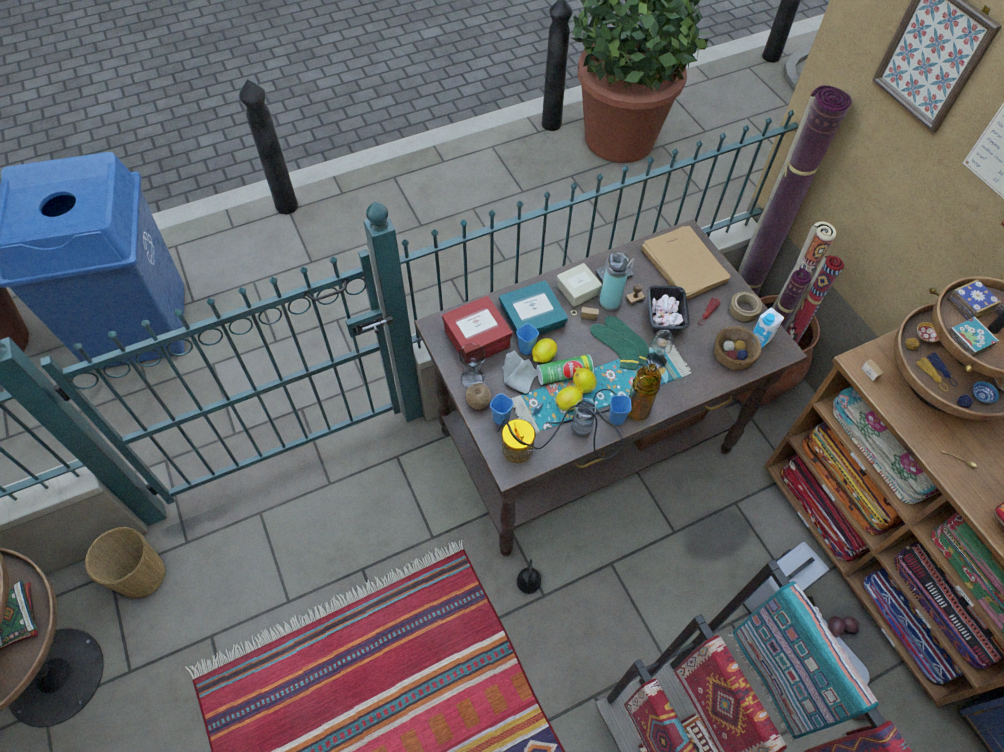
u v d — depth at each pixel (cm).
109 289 301.8
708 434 310.6
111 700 268.5
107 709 266.9
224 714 266.3
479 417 245.0
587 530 306.9
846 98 259.4
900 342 231.0
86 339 324.1
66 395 231.2
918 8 227.7
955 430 232.8
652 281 277.5
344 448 325.2
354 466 320.7
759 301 267.8
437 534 304.8
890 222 268.9
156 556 285.9
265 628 283.4
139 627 282.6
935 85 231.9
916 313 239.3
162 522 305.4
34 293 293.6
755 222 338.6
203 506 309.5
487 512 310.4
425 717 267.1
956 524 229.0
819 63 272.5
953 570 235.9
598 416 245.9
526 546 302.7
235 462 302.7
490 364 256.3
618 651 281.1
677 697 260.2
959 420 234.8
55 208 319.6
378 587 292.4
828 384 257.9
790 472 302.7
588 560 300.0
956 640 247.6
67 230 279.3
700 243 283.4
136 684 271.6
